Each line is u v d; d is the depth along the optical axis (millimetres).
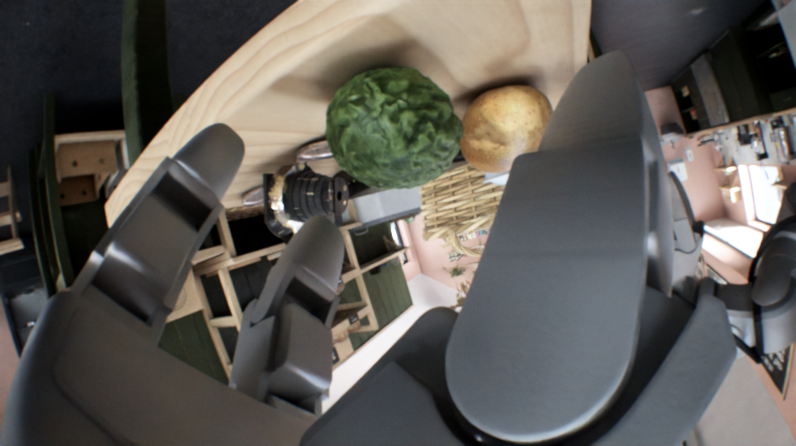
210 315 1785
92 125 1209
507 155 241
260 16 1083
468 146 251
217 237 1972
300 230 142
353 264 2535
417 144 143
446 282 9324
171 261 77
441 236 618
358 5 110
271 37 131
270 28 131
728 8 1390
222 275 1601
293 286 129
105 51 821
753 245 2708
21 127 838
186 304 1468
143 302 74
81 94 950
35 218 1027
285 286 120
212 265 1626
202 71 1291
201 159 101
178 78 1251
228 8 958
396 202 2618
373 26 118
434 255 9343
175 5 812
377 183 163
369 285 3227
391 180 157
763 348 151
